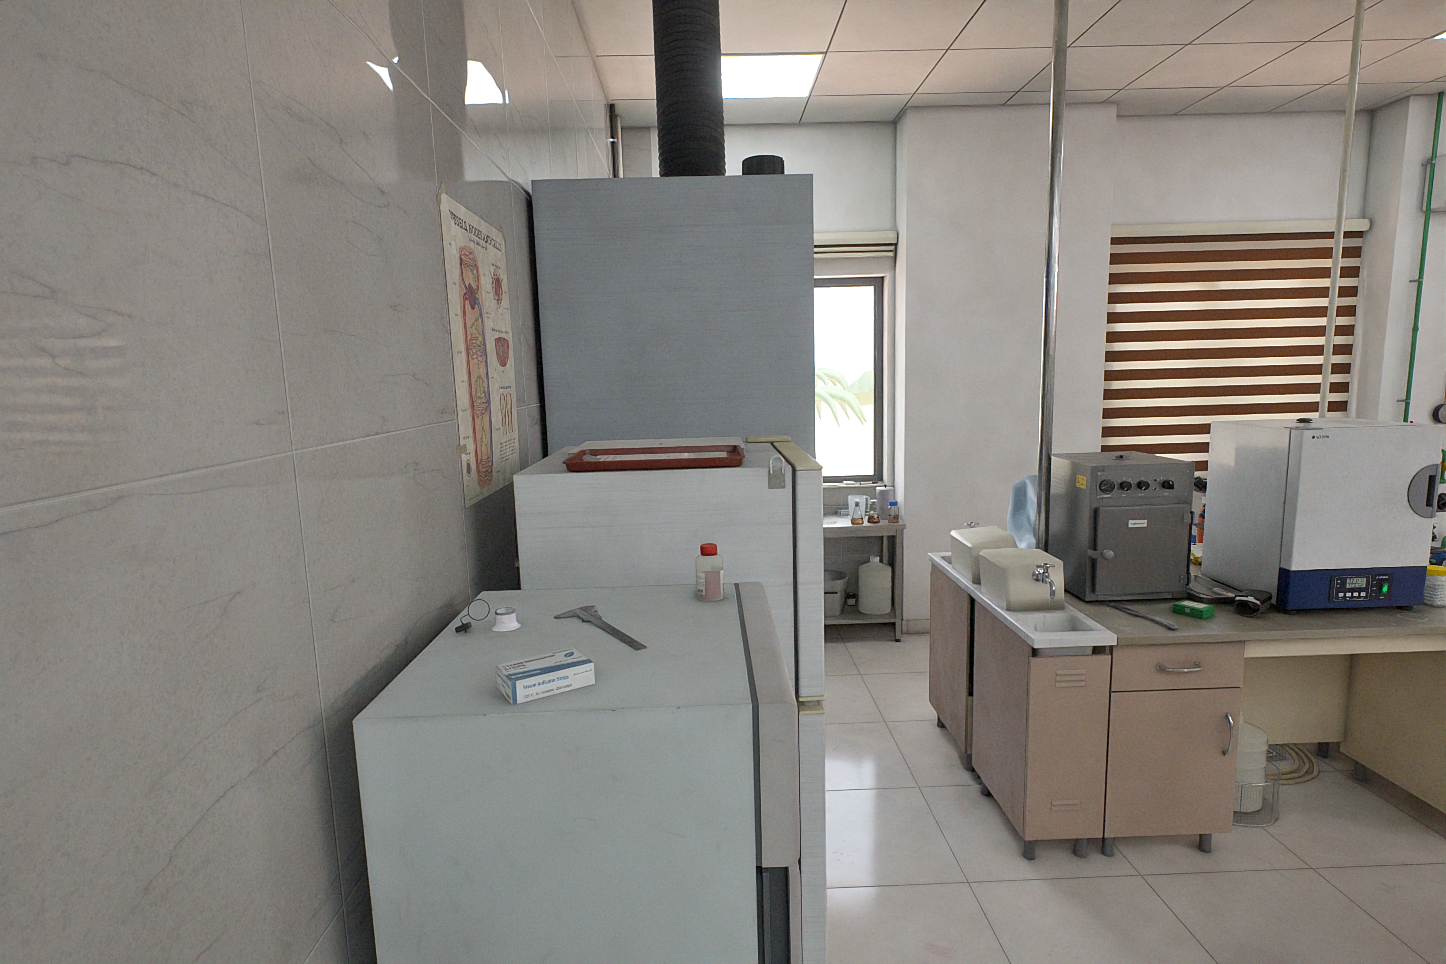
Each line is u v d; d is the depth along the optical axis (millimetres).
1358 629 2539
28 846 546
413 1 1350
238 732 788
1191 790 2641
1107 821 2649
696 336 2239
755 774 935
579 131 3220
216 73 787
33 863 550
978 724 3076
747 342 2245
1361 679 3089
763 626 1198
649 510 1520
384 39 1217
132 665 648
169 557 696
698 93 2685
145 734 660
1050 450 3008
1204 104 4660
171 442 703
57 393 582
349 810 1020
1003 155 4608
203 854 730
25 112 563
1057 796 2630
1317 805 2994
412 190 1314
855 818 2985
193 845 716
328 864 961
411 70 1329
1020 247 4691
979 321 4749
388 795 924
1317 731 3176
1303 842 2770
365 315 1115
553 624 1237
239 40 829
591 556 1530
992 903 2497
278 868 853
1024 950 2295
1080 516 2882
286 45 924
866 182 4858
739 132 4792
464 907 948
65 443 587
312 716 933
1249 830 2847
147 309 678
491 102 1843
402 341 1249
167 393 700
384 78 1212
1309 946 2284
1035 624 2759
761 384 2265
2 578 532
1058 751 2605
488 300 1751
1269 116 4870
